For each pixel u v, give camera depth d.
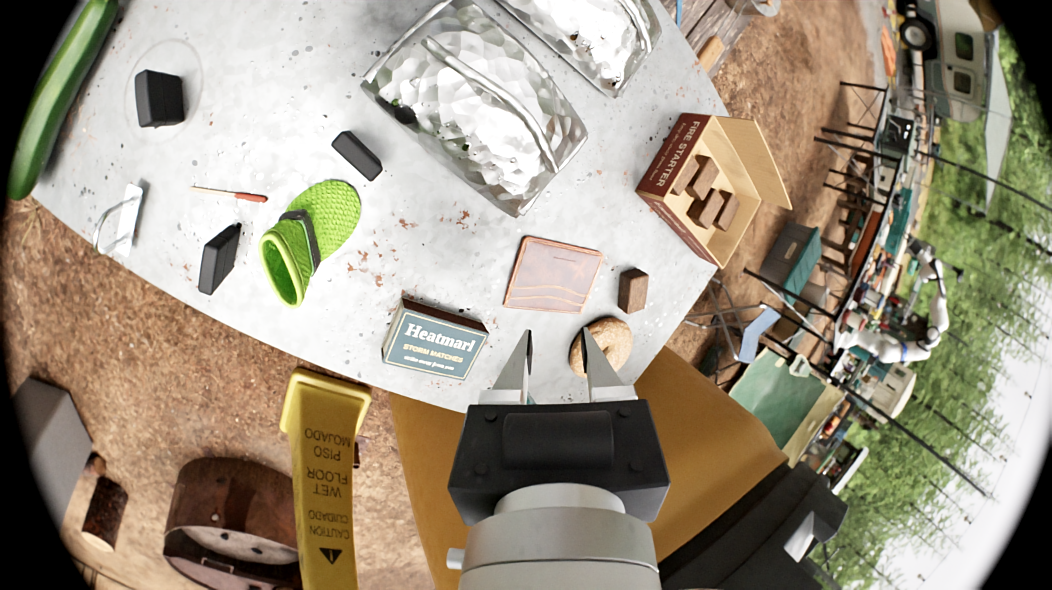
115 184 0.126
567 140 0.264
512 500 0.119
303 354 0.266
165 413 0.766
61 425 0.361
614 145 0.319
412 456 0.745
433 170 0.257
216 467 0.889
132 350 0.640
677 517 0.405
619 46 0.238
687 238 0.392
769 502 0.384
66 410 0.414
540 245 0.324
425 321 0.283
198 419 0.851
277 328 0.246
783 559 0.288
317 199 0.205
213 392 0.858
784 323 2.585
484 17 0.200
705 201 0.380
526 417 0.148
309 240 0.190
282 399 1.005
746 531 0.348
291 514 0.990
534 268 0.330
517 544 0.090
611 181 0.335
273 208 0.210
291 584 0.933
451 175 0.266
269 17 0.148
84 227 0.115
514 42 0.211
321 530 0.610
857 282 1.340
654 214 0.379
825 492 0.391
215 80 0.148
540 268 0.333
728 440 0.510
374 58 0.200
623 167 0.334
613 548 0.088
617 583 0.076
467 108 0.208
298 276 0.165
